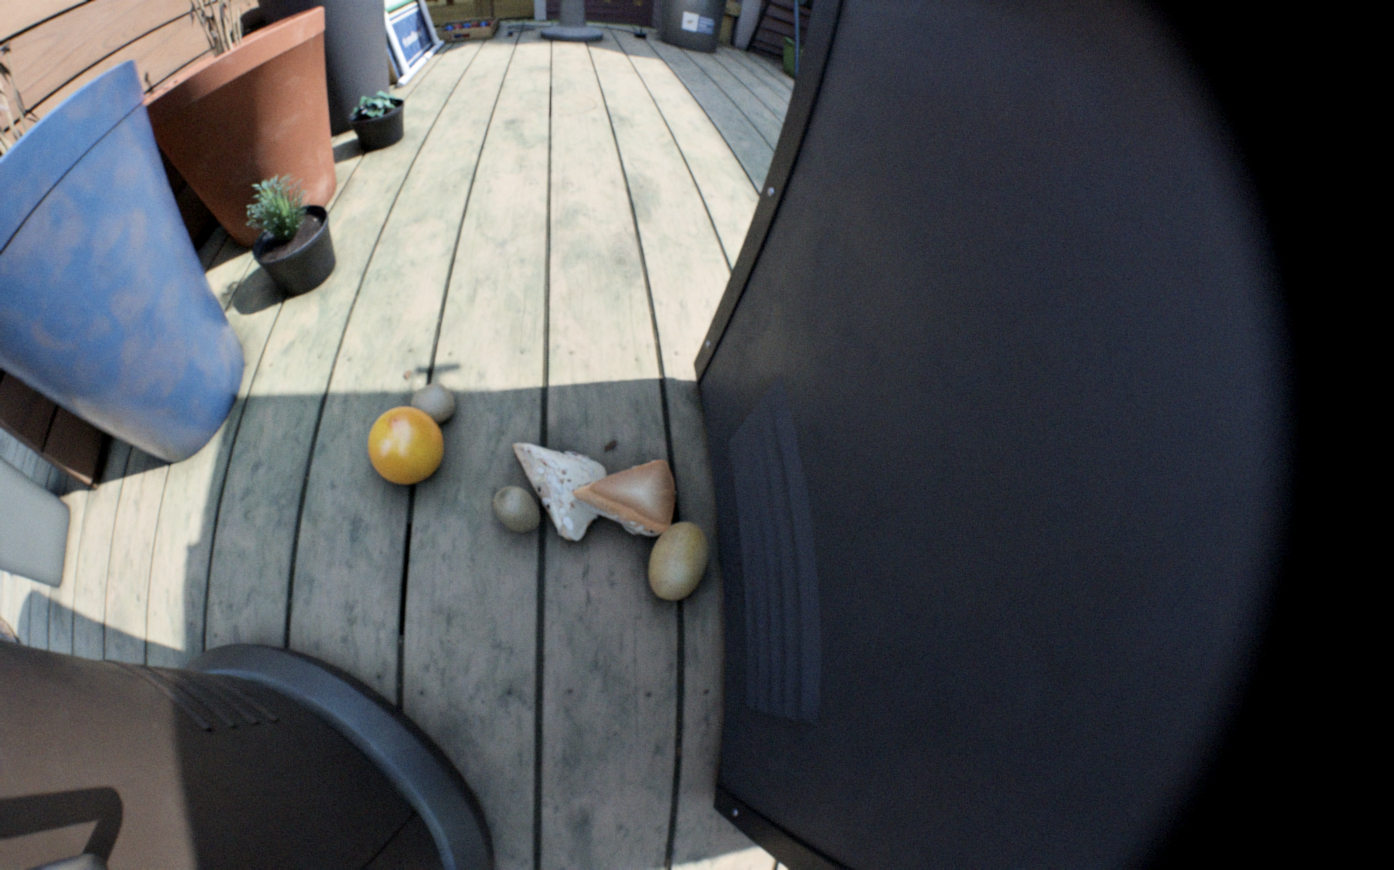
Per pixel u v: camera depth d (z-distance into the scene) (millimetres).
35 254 136
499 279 635
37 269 146
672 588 401
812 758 186
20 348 165
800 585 254
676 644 416
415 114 952
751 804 237
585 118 901
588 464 465
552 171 774
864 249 185
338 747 271
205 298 443
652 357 571
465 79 1083
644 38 1438
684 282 634
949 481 130
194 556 447
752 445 353
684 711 382
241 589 433
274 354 587
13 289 127
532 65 1141
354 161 842
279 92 450
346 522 477
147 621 396
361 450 517
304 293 638
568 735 375
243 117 435
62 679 81
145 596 411
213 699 208
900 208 145
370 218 723
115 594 402
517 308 609
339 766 243
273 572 446
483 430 527
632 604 437
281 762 191
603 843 308
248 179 551
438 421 511
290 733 239
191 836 69
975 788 52
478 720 382
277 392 557
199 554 449
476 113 928
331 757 247
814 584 242
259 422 536
